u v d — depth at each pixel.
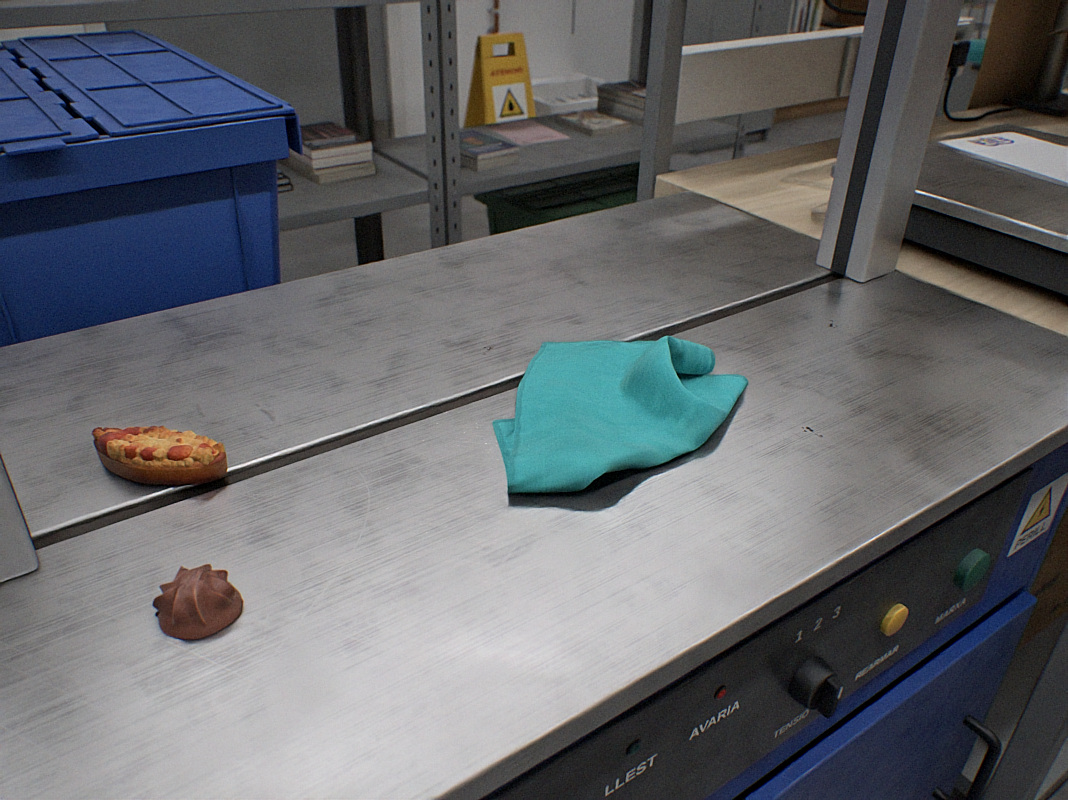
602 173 2.481
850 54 1.264
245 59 3.252
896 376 0.702
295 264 2.896
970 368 0.716
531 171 2.002
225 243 0.978
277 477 0.570
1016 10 1.478
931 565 0.652
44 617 0.461
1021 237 0.822
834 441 0.620
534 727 0.408
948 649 0.777
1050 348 0.750
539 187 2.361
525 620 0.466
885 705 0.723
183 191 0.921
